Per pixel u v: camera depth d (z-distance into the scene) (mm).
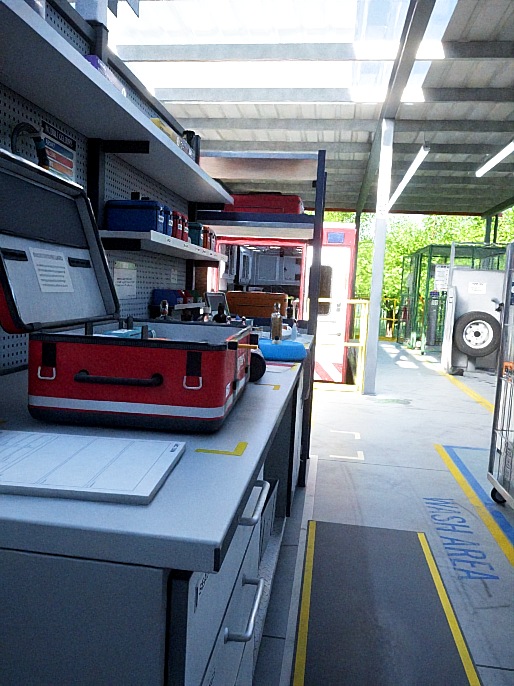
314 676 1618
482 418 5292
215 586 706
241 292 3402
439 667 1685
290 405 2338
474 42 4865
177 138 2044
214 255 2749
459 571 2296
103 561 541
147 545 530
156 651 539
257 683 1584
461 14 4419
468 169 9168
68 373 878
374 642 1790
